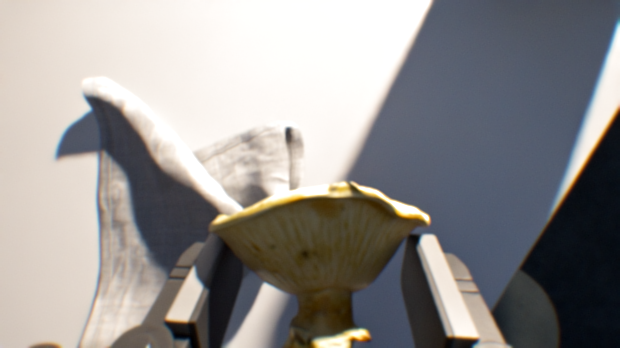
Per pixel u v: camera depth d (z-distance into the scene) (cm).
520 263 21.5
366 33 23.6
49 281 25.5
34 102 26.6
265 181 21.7
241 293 23.6
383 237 8.5
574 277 87.1
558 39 22.0
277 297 23.3
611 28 21.6
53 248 25.6
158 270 23.7
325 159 23.4
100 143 25.5
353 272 8.4
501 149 22.0
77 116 26.0
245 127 24.3
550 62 21.9
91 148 25.7
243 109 24.4
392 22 23.4
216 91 24.7
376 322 22.4
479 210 22.0
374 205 7.8
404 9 23.3
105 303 24.0
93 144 25.7
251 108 24.3
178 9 25.5
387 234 8.6
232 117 24.4
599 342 85.4
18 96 26.8
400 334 22.1
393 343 22.2
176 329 7.1
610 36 21.6
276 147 22.3
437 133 22.6
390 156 22.9
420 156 22.6
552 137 21.7
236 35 24.8
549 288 87.7
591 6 21.8
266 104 24.2
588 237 87.2
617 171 87.2
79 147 25.8
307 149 23.6
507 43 22.3
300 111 23.8
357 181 23.1
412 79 23.0
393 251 9.2
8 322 25.8
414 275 9.3
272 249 7.9
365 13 23.7
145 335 6.4
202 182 21.9
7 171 26.5
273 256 8.0
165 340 6.5
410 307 9.5
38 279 25.7
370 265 8.6
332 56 23.8
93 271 25.1
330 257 8.0
